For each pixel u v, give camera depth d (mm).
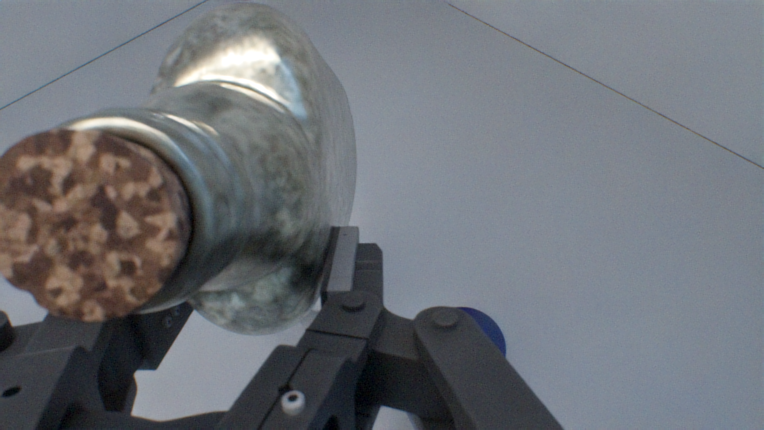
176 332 129
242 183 70
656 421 356
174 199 55
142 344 114
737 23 422
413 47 586
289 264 110
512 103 534
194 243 61
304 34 121
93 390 87
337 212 141
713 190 469
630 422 356
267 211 83
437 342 89
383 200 464
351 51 582
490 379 80
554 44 561
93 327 95
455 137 507
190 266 61
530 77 556
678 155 493
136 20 586
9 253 55
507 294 411
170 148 59
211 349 387
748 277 419
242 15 109
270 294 114
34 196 53
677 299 408
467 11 619
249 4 115
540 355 383
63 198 54
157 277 55
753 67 435
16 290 415
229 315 117
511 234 443
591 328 395
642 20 476
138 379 374
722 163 487
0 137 510
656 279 418
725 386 370
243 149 80
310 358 78
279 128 89
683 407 362
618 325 396
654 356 382
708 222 449
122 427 75
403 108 530
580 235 442
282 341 390
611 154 494
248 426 66
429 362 87
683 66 476
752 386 370
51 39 530
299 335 393
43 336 93
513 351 385
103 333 96
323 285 109
